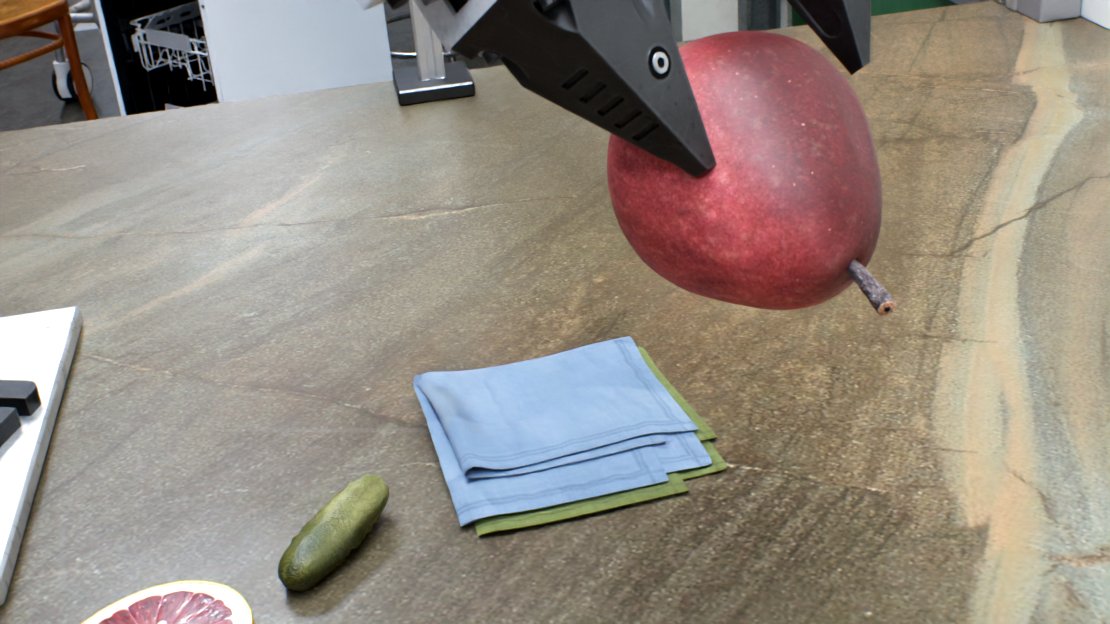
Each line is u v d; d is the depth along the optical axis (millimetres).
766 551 520
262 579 529
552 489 559
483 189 872
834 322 677
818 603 491
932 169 842
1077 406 592
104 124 1055
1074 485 541
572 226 808
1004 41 1060
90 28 4339
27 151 1012
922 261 730
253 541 552
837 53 399
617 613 495
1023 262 719
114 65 2488
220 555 545
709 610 492
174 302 759
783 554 517
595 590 507
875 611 484
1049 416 587
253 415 641
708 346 666
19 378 670
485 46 330
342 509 533
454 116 1005
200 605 462
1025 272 709
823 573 505
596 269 753
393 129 990
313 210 863
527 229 810
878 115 935
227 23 2279
